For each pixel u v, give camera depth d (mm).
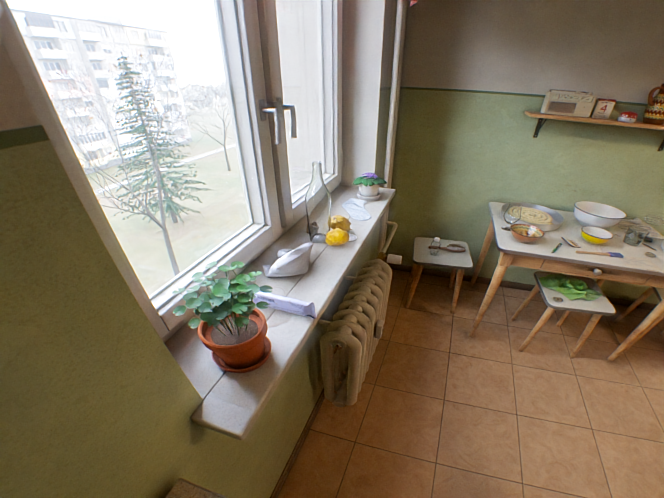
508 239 1403
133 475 383
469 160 1746
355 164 1445
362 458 1169
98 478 329
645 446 1152
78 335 287
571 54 1286
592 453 1144
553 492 1026
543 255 1283
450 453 1179
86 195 396
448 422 1303
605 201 1636
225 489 658
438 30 1389
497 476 1089
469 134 1657
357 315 1049
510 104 1500
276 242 1027
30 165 220
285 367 594
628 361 1561
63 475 287
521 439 1217
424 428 1281
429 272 2314
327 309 1180
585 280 1569
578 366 1548
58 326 266
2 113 195
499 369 1555
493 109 1540
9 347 229
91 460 318
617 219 1406
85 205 398
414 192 1976
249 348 523
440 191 1918
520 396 1406
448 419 1316
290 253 822
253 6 603
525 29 1282
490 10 1277
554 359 1598
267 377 565
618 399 1359
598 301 1412
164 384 419
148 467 409
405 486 1070
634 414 1285
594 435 1211
